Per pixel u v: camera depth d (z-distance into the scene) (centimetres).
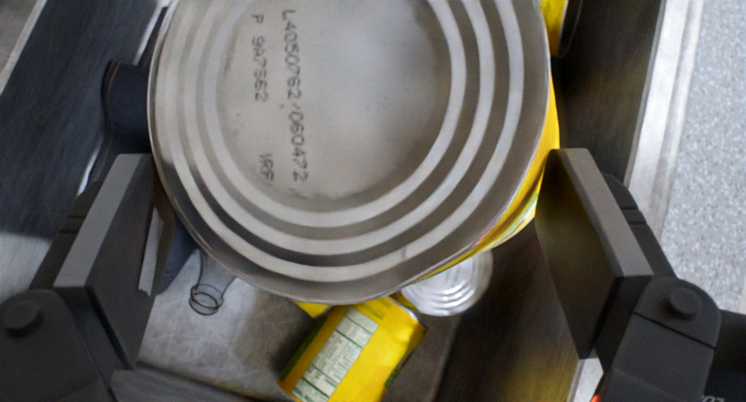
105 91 40.6
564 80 49.2
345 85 9.7
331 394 39.9
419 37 9.3
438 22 9.2
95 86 39.7
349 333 41.3
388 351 41.5
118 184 10.0
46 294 7.9
